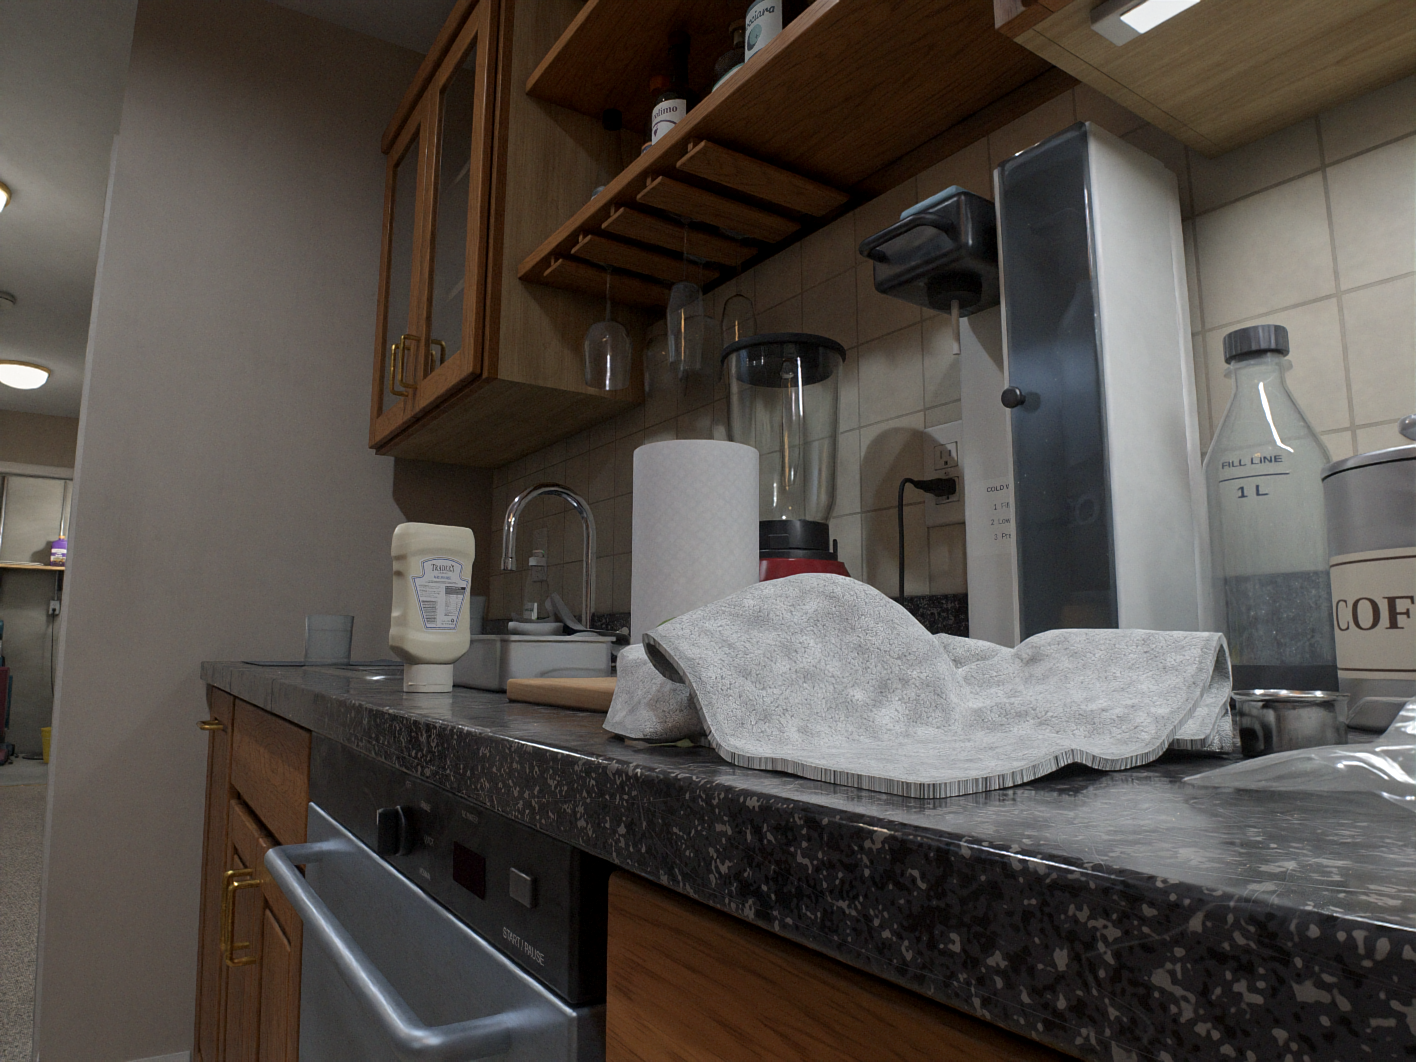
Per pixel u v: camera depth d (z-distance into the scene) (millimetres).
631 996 341
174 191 1912
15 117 2500
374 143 2169
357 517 2057
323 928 570
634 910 344
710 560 814
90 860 1702
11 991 2310
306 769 907
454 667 890
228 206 1970
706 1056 298
